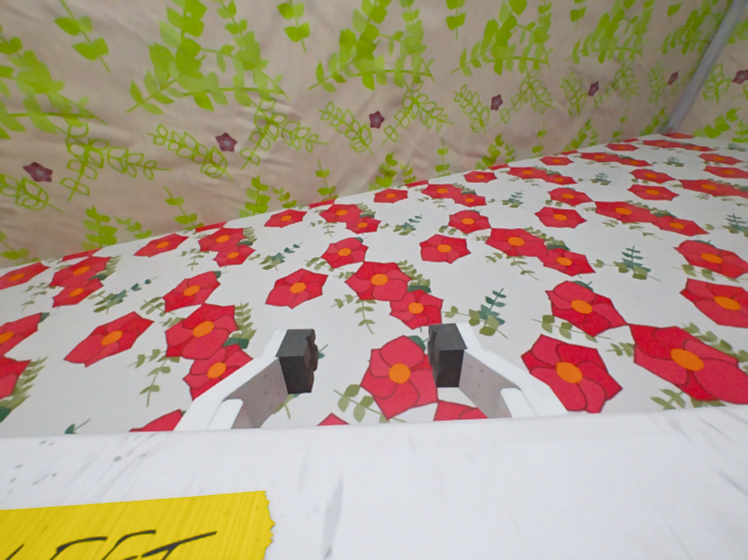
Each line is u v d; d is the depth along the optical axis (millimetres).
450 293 292
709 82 610
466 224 403
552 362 221
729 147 577
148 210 423
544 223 389
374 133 466
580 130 606
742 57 557
